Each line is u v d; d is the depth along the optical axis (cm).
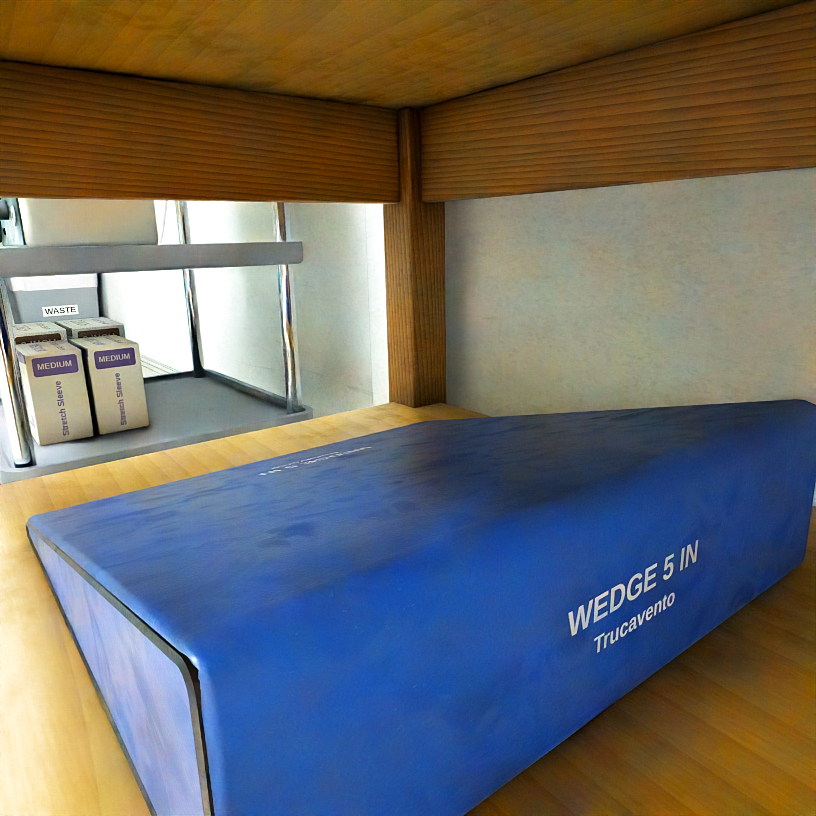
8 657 35.5
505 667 24.1
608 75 57.1
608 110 57.7
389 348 88.0
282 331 101.4
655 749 28.1
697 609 33.4
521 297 80.2
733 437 33.9
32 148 55.8
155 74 59.4
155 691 20.7
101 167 59.4
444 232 83.5
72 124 57.3
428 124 76.7
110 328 110.4
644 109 55.0
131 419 100.5
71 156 57.7
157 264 85.1
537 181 65.3
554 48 54.4
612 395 72.0
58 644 36.6
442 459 41.3
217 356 166.6
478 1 43.1
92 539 34.7
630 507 27.5
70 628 37.0
